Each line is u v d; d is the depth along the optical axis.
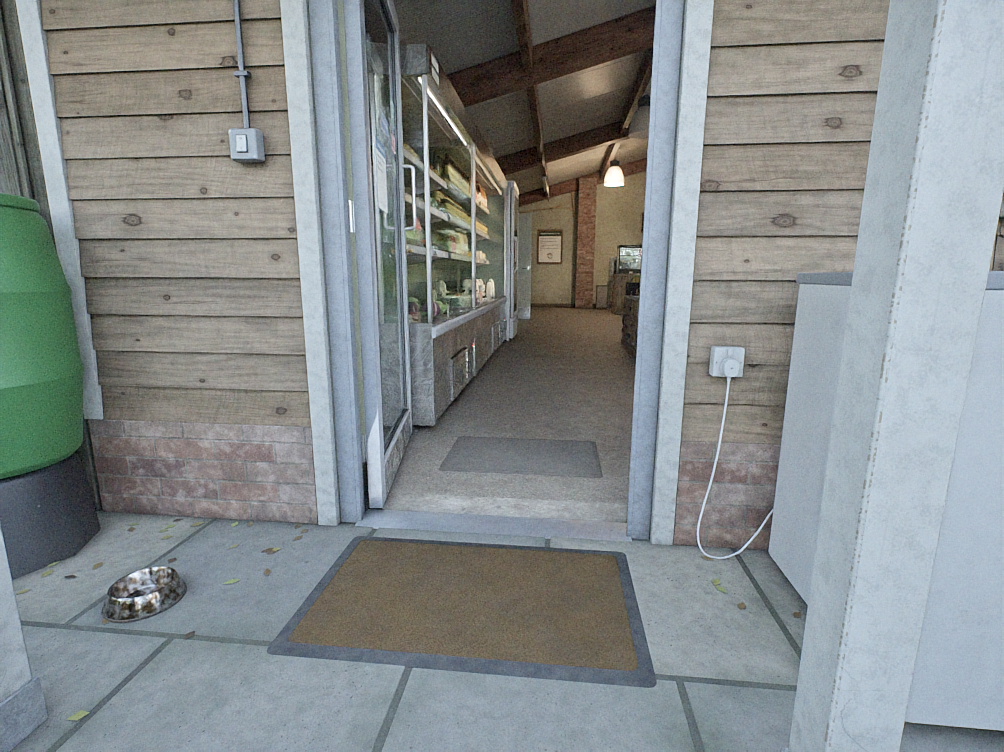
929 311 0.594
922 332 0.599
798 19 1.347
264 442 1.749
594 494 2.046
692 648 1.201
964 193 0.566
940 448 0.622
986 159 0.558
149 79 1.564
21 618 1.297
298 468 1.754
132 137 1.602
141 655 1.173
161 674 1.117
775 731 0.982
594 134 8.867
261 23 1.499
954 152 0.560
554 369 4.753
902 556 0.653
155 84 1.564
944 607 0.905
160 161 1.612
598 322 9.502
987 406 0.832
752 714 1.020
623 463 2.384
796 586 1.356
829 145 1.401
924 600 0.661
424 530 1.750
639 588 1.430
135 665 1.143
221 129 1.569
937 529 0.642
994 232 0.571
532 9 4.460
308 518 1.788
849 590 0.674
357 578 1.459
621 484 2.145
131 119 1.596
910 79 0.577
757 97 1.397
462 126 3.398
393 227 2.341
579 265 13.315
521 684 1.094
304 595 1.394
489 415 3.190
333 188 1.585
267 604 1.356
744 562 1.564
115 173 1.632
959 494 0.864
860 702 0.699
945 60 0.544
